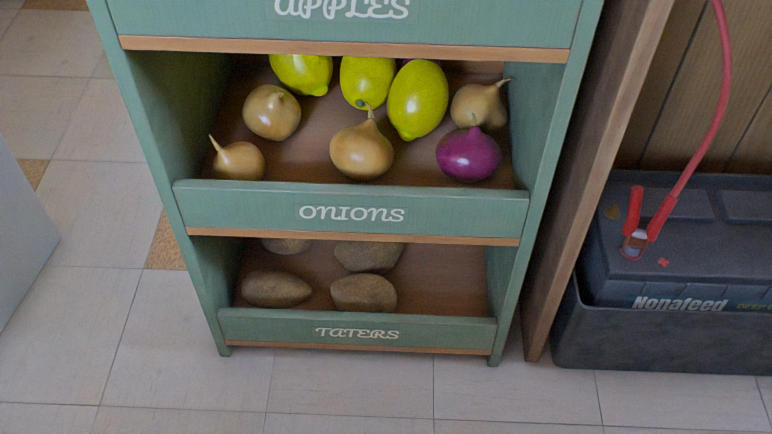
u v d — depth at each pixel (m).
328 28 0.544
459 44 0.551
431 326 0.894
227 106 0.875
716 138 1.025
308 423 0.921
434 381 0.961
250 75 0.915
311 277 1.011
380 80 0.824
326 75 0.855
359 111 0.872
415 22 0.536
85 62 1.402
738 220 0.872
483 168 0.758
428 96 0.789
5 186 0.959
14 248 1.000
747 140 1.027
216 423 0.919
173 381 0.957
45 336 1.000
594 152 0.663
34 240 1.043
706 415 0.934
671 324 0.869
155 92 0.646
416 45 0.554
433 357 0.986
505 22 0.534
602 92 0.644
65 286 1.056
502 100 0.889
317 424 0.920
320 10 0.531
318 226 0.740
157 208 1.157
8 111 1.306
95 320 1.018
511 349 0.995
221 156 0.754
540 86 0.666
